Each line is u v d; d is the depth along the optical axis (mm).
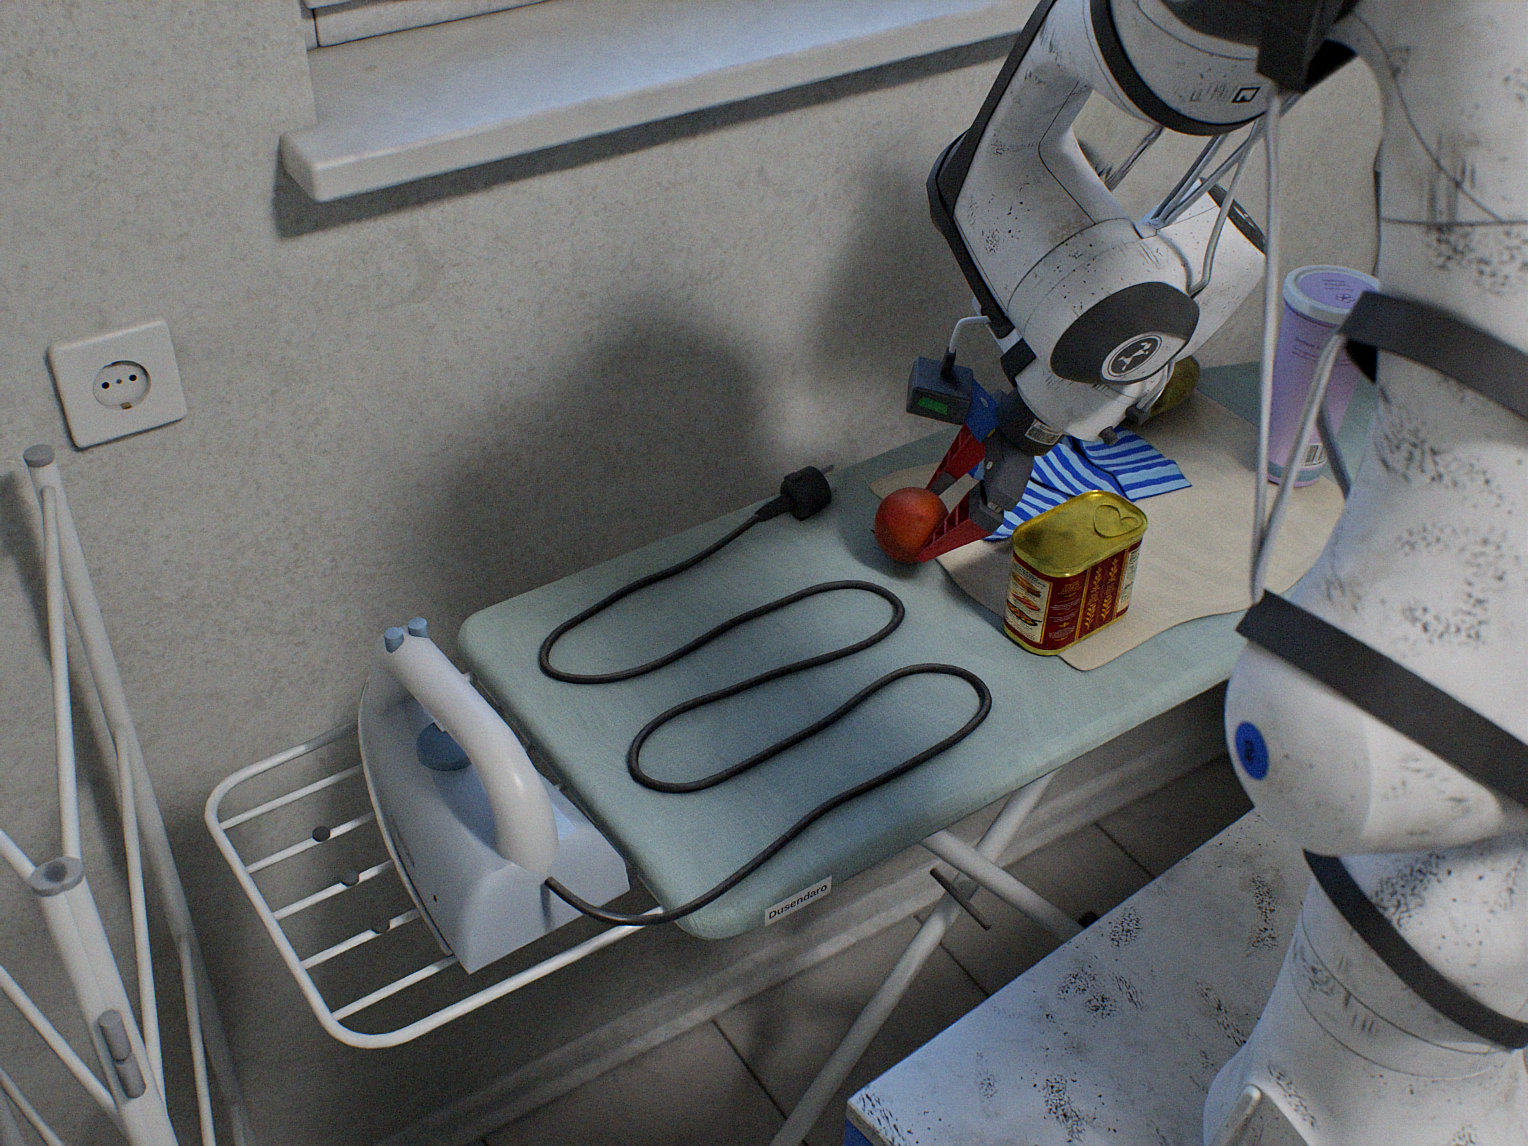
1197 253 1046
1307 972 802
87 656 1233
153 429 1229
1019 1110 924
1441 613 631
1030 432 1179
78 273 1136
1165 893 1046
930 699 1178
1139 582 1280
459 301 1314
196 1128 1663
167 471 1254
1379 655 629
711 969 2013
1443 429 635
